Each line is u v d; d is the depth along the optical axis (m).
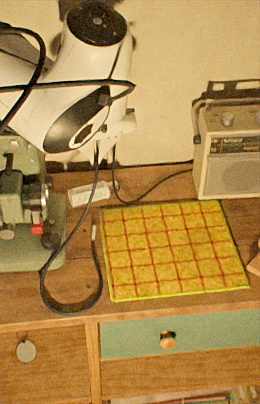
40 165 0.936
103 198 1.133
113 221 1.087
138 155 1.204
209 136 1.010
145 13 0.981
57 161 1.190
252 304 0.966
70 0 0.950
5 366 1.231
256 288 0.981
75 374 1.218
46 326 0.941
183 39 1.024
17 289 0.975
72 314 0.933
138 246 1.041
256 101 1.051
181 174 1.193
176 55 1.045
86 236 1.064
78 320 0.940
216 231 1.070
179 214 1.102
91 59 0.630
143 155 1.205
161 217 1.095
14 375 1.216
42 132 0.641
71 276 0.995
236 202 1.133
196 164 1.125
